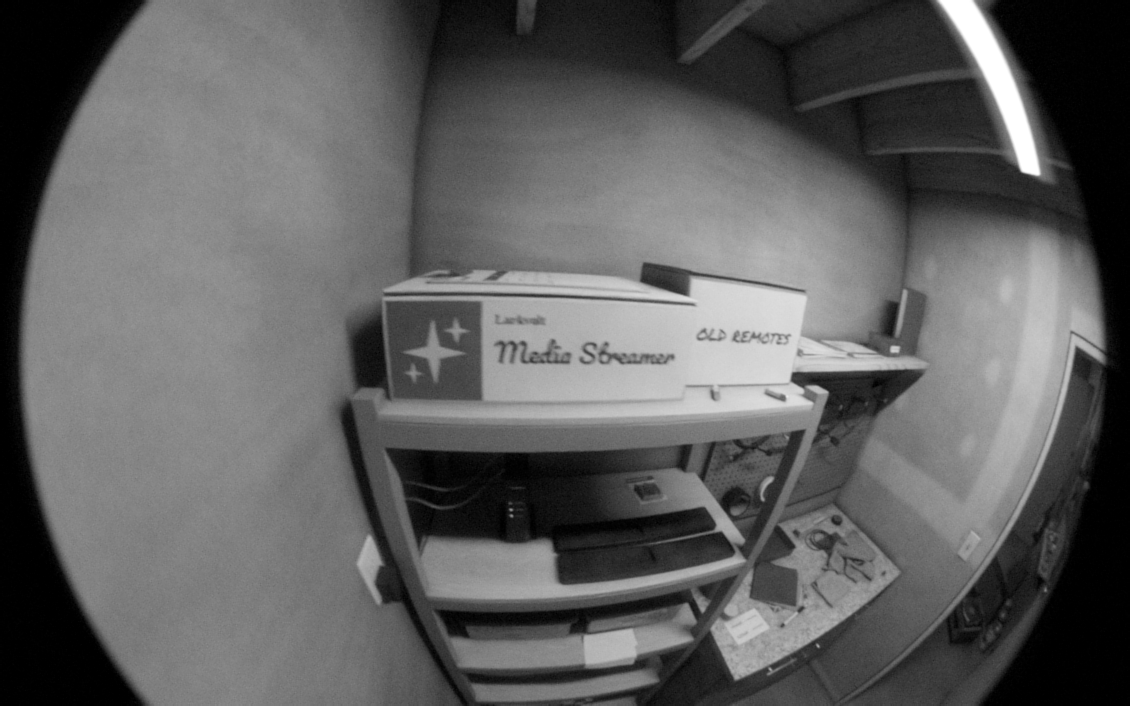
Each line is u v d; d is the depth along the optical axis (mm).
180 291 121
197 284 139
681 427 449
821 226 809
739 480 1023
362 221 429
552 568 611
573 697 796
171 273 110
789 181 755
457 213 688
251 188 180
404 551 459
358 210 409
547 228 726
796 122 698
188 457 124
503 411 425
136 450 74
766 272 829
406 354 403
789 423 486
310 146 253
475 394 434
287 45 146
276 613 172
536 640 742
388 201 521
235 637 105
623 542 666
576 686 839
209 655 66
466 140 638
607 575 577
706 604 863
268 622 155
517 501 626
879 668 549
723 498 1023
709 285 489
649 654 709
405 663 440
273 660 134
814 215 795
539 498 825
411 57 451
